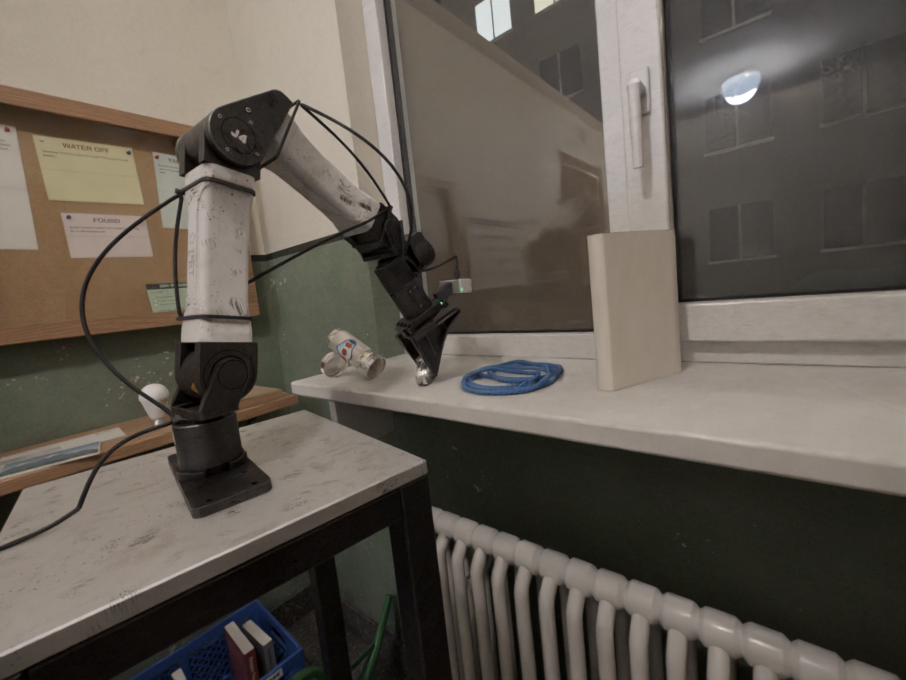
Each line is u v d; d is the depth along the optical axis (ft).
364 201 1.983
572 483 2.426
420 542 1.392
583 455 2.352
